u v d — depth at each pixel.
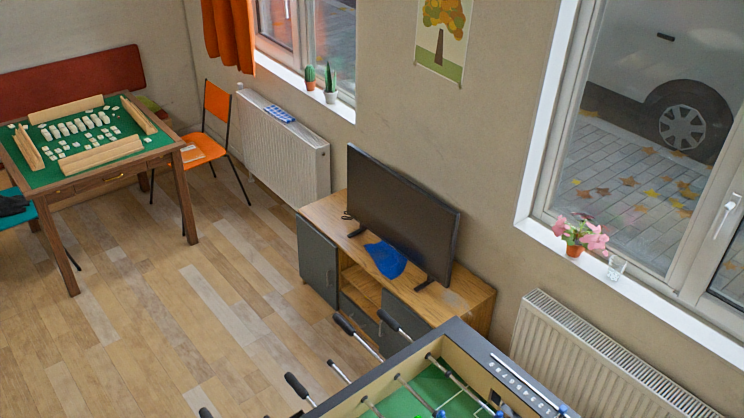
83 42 4.127
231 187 4.423
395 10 2.678
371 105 3.087
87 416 2.905
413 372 2.219
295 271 3.729
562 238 2.383
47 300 3.498
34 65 4.003
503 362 2.118
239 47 3.686
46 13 3.900
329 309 3.482
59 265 3.365
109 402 2.968
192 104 4.887
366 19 2.859
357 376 3.116
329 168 3.599
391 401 2.159
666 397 2.165
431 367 2.269
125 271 3.700
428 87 2.698
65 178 3.164
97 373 3.102
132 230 4.011
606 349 2.398
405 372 2.176
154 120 3.661
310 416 1.932
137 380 3.072
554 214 2.568
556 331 2.454
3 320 3.373
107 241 3.918
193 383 3.063
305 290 3.600
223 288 3.600
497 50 2.313
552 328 2.471
